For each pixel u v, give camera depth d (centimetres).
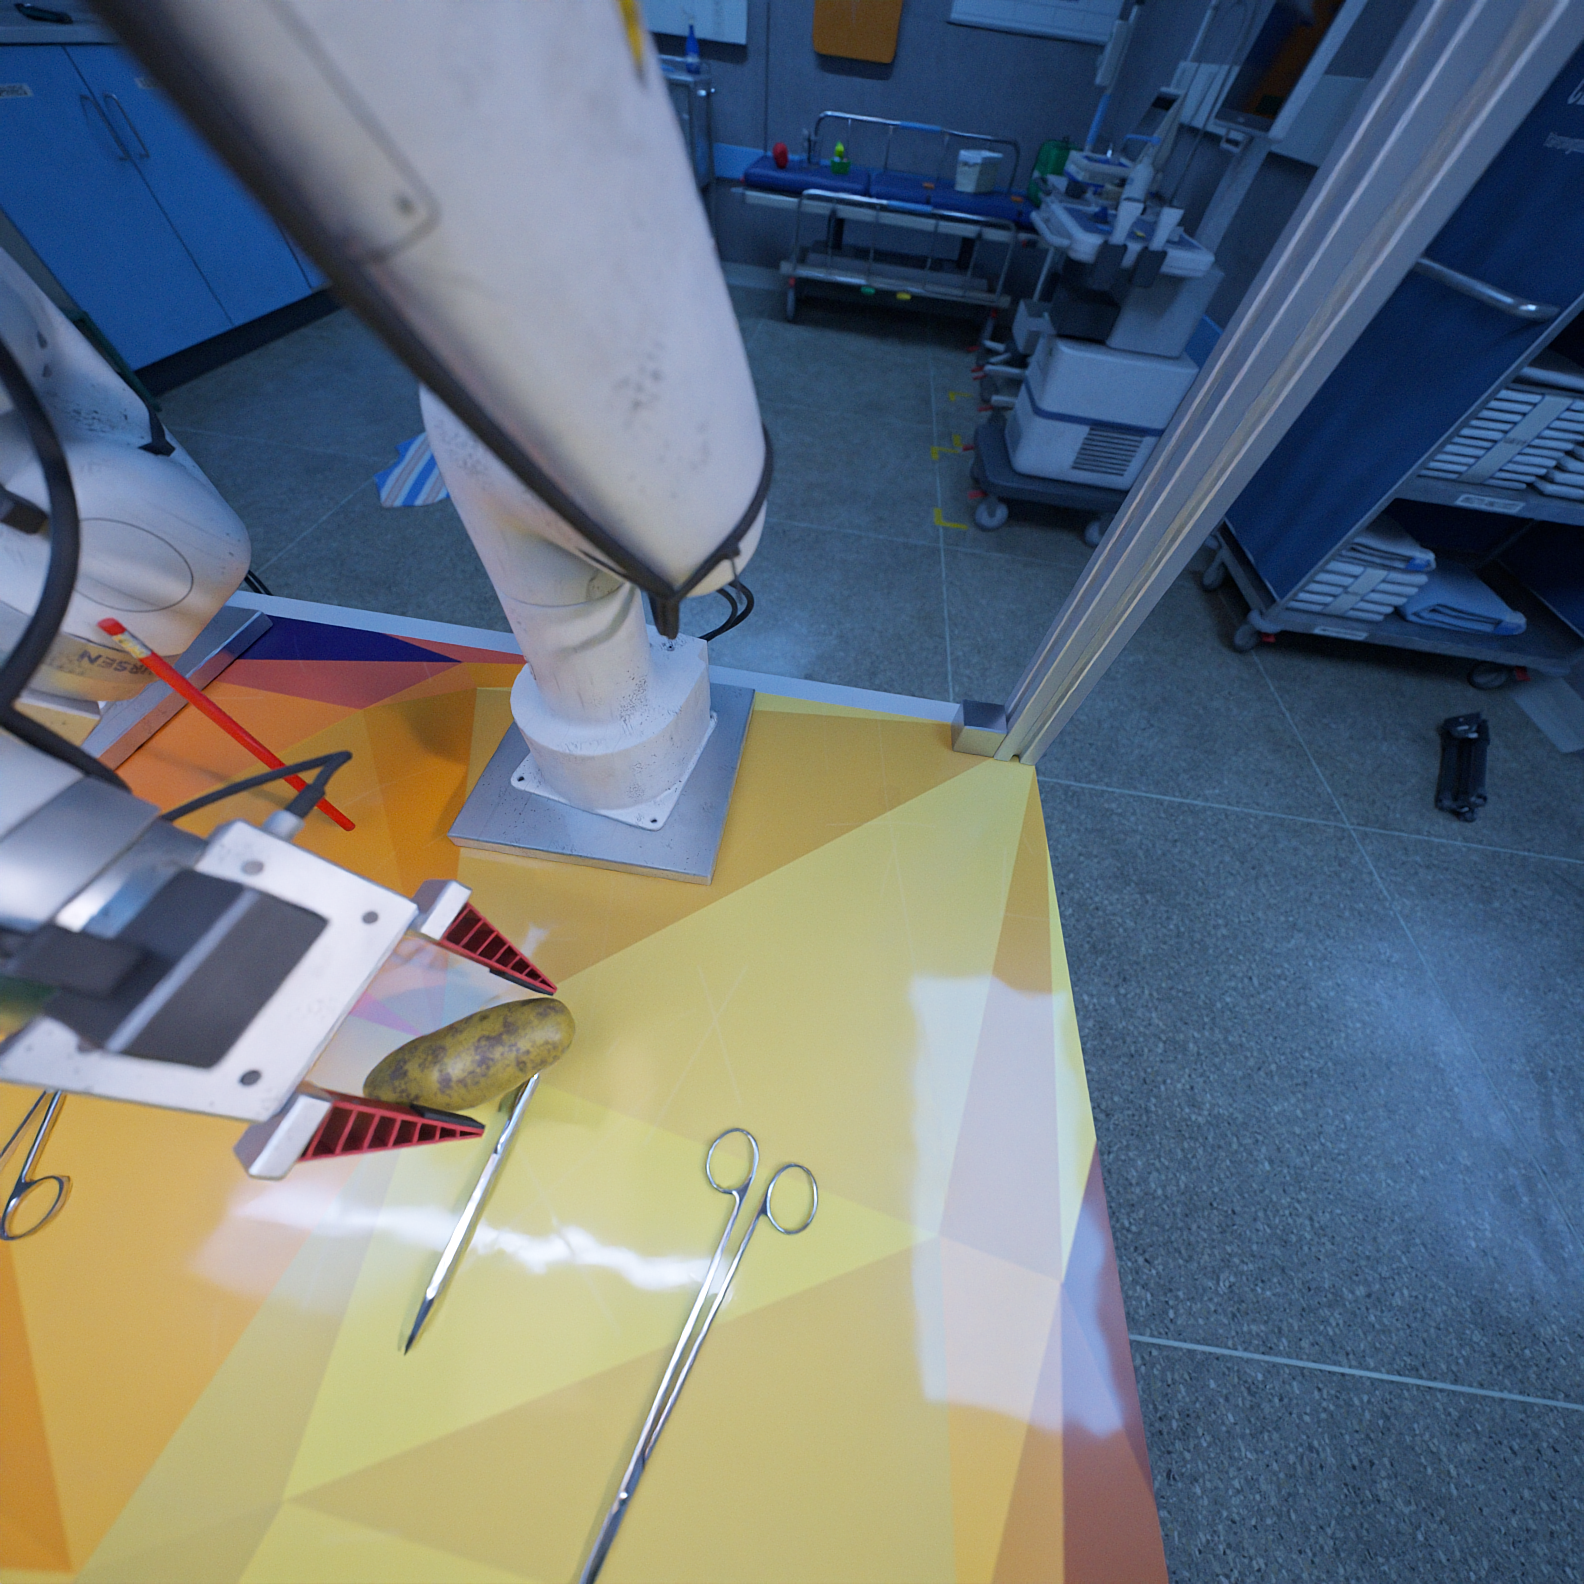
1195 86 221.3
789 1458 24.7
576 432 13.6
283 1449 23.6
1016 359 306.4
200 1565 21.7
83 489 23.6
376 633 52.5
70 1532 21.9
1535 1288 92.1
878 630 177.8
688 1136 31.4
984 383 308.9
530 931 37.4
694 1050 34.0
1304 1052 111.4
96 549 24.4
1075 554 216.0
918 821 45.4
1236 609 203.4
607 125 10.1
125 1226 27.2
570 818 40.8
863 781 47.3
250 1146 20.3
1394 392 138.9
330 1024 21.3
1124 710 166.0
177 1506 22.5
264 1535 22.3
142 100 202.2
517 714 36.5
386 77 7.9
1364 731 170.1
